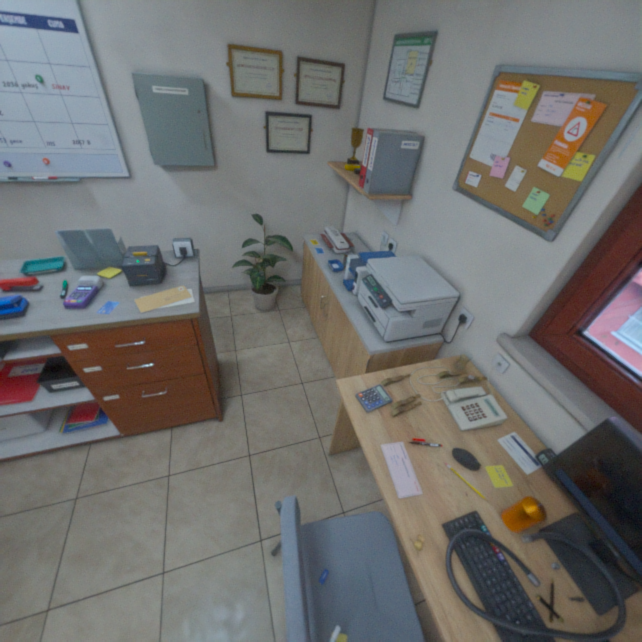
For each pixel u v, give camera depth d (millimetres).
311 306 2599
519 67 1081
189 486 1619
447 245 1588
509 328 1294
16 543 1357
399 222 1988
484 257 1370
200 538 1448
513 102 1125
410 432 1183
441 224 1610
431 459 1106
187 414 1755
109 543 1396
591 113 894
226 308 2793
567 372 1158
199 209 2409
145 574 1326
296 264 3040
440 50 1446
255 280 2431
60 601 1230
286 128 2214
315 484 1691
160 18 1666
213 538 1453
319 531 1134
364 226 2483
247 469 1717
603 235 996
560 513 1002
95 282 1313
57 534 1400
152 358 1399
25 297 1256
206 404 1748
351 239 2506
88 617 1204
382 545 1124
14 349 1239
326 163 2476
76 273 1420
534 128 1067
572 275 1111
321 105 2177
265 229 2693
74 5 1532
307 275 2589
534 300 1169
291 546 782
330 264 2108
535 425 1234
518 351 1226
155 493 1576
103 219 2243
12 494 1502
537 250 1131
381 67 1939
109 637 1169
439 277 1601
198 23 1725
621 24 810
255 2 1739
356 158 2236
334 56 2023
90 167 2003
